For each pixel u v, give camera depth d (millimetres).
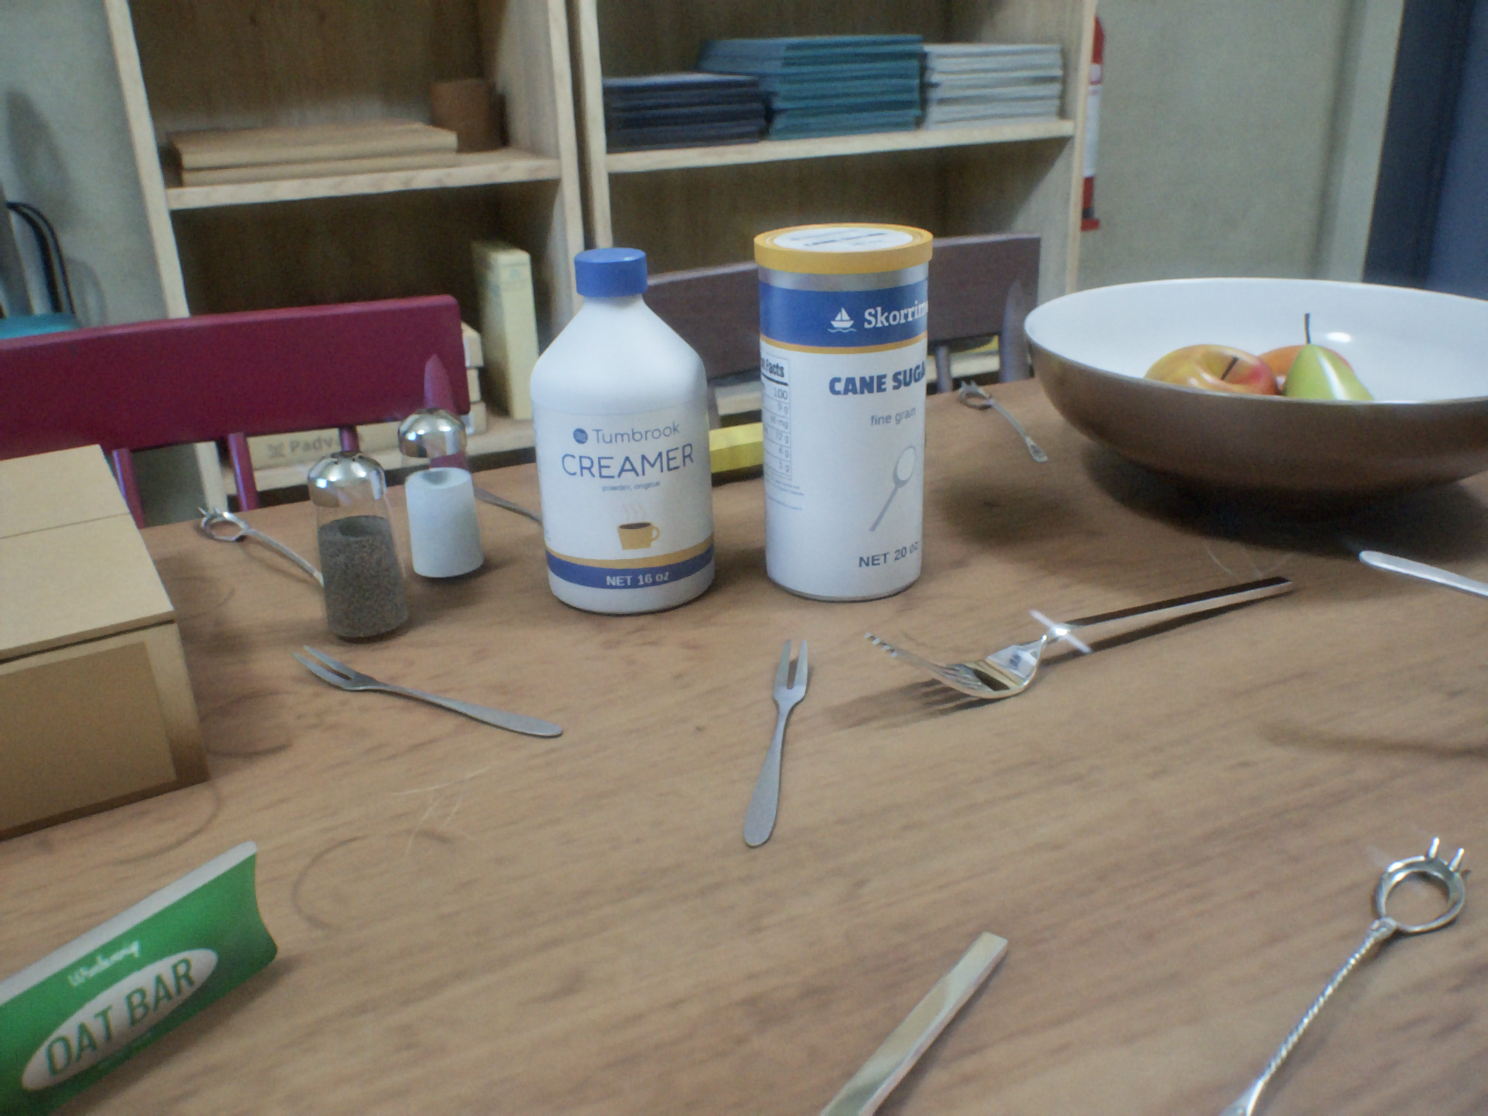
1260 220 2817
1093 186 2408
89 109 1819
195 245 1911
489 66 1963
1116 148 2590
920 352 593
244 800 478
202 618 628
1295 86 2732
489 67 1964
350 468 570
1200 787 466
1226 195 2752
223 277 1942
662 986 379
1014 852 434
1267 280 831
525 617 618
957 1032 359
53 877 438
